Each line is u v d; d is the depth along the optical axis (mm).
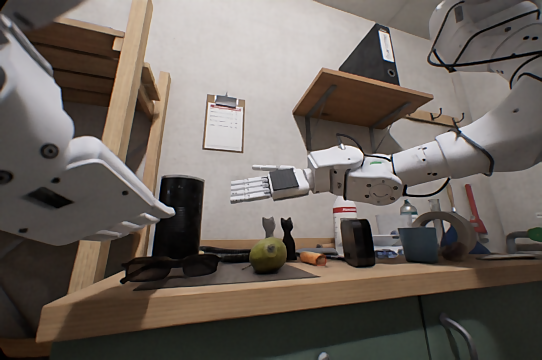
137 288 270
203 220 794
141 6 540
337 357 312
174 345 259
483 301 421
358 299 316
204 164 847
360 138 1122
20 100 97
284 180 479
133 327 231
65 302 223
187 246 455
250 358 279
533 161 359
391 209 1068
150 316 238
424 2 1304
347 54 1258
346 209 770
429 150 401
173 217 455
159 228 454
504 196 1286
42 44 532
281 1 1204
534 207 1166
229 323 282
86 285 374
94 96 721
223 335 277
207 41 992
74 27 482
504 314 429
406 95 887
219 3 1069
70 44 525
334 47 1239
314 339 309
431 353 359
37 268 625
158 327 238
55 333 212
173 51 928
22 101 98
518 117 321
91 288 279
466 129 376
